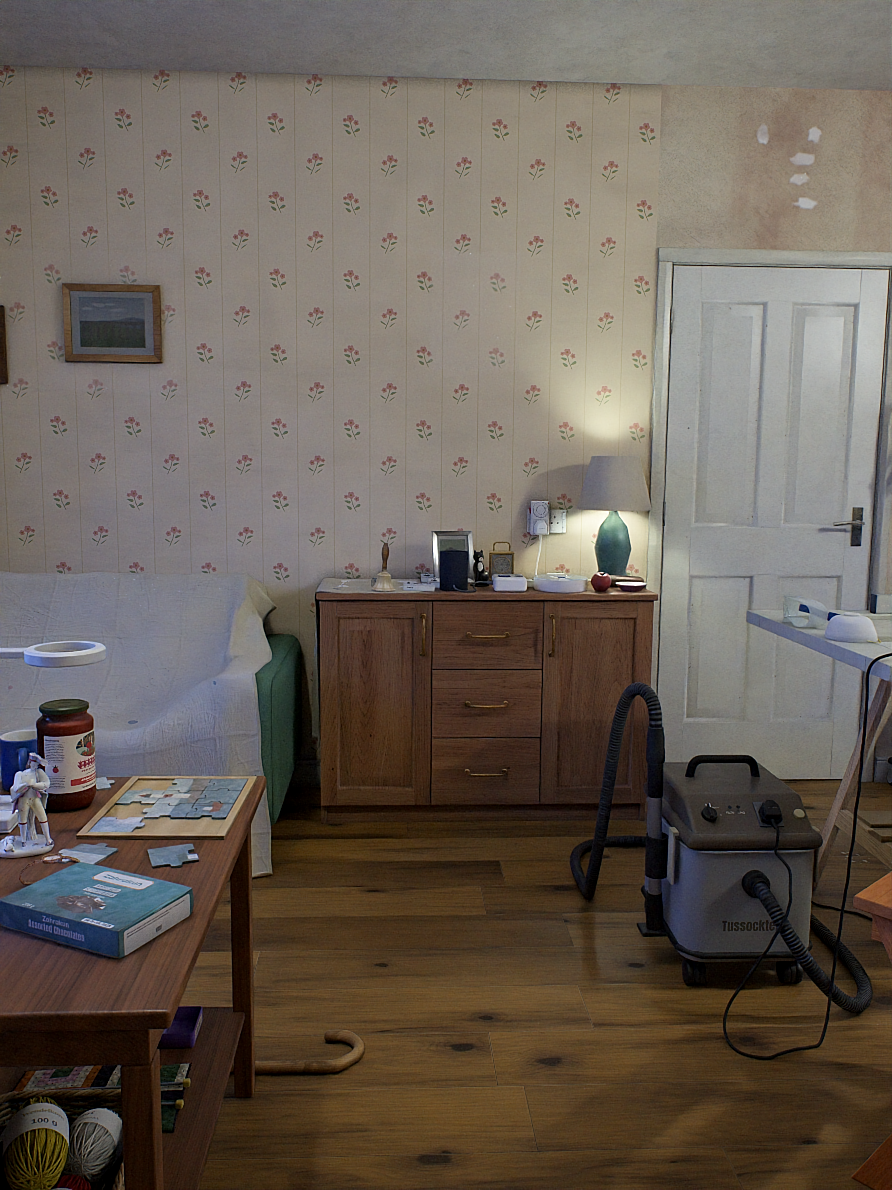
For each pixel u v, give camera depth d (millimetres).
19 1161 1241
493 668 3260
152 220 3443
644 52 3209
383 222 3482
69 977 1107
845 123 3518
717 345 3603
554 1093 1887
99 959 1148
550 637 3256
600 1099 1870
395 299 3518
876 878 2912
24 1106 1339
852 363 3639
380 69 3363
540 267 3529
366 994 2239
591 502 3417
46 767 1624
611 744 2442
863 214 3562
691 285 3566
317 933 2533
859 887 2847
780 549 3709
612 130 3481
